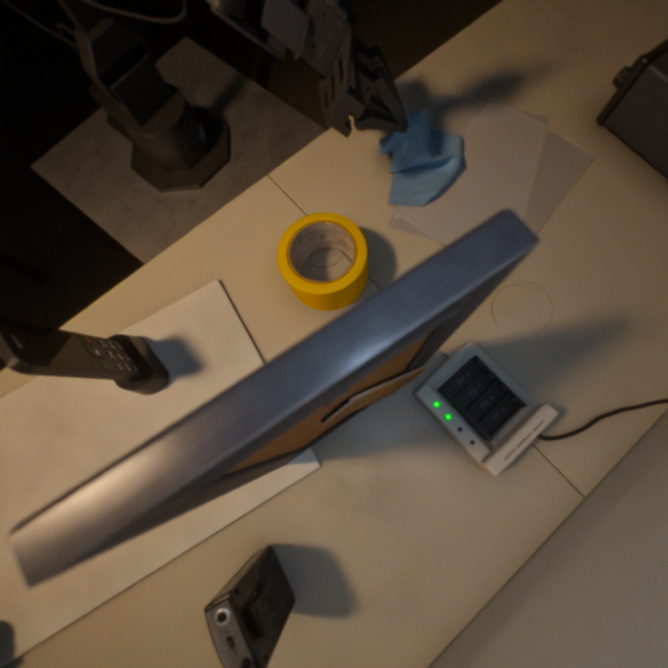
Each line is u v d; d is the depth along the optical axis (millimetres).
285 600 275
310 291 309
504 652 259
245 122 591
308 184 391
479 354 324
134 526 101
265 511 311
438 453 319
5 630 290
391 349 113
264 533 307
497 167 390
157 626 292
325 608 292
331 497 313
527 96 412
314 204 385
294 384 88
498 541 301
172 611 295
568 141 396
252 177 565
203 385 335
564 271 358
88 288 1361
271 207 385
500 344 342
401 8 1668
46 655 289
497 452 285
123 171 574
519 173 387
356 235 320
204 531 304
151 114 493
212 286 360
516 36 434
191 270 370
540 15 442
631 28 433
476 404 310
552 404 327
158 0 1722
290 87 1572
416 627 287
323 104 291
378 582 296
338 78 264
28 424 331
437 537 303
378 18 1657
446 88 418
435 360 340
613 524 282
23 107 1584
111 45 410
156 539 304
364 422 328
